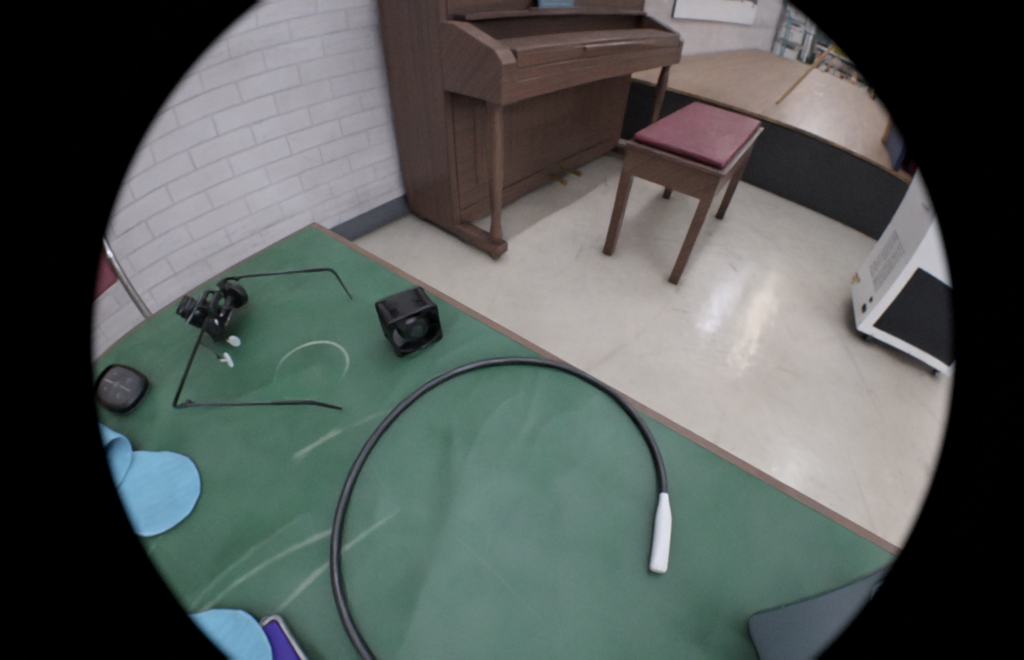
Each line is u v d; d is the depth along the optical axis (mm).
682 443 257
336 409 263
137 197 913
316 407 263
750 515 224
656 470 243
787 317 1435
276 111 1133
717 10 3271
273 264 372
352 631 170
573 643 177
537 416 267
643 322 1374
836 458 1022
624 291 1488
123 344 291
